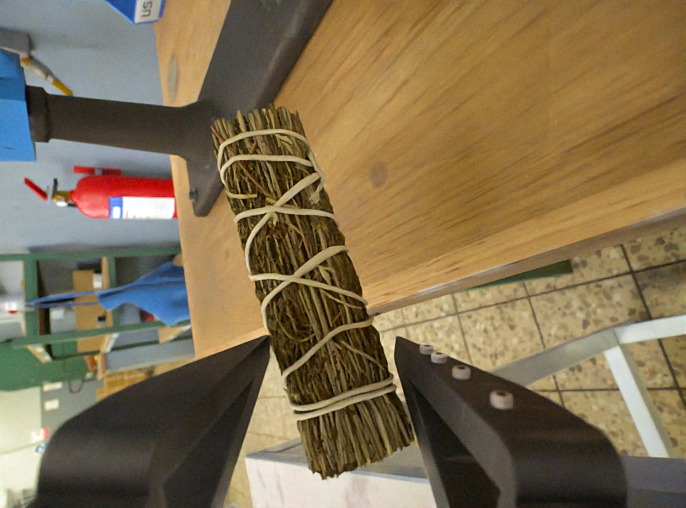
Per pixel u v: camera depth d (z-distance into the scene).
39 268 1.963
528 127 0.128
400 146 0.177
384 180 0.187
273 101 0.282
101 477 0.065
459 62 0.149
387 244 0.189
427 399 0.107
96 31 0.809
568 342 0.693
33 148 0.311
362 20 0.195
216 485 0.097
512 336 1.098
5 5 0.721
